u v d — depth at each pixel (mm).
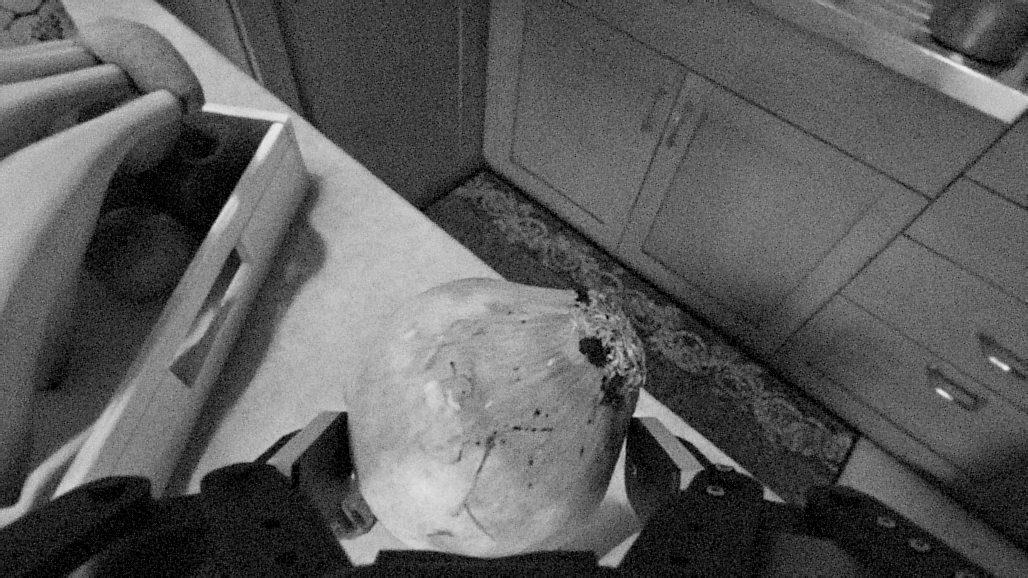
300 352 355
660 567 62
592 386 118
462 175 1702
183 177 345
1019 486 1066
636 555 64
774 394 1378
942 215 871
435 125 1402
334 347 360
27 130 232
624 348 122
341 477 129
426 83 1279
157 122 252
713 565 63
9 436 226
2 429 222
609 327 122
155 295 352
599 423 119
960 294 925
